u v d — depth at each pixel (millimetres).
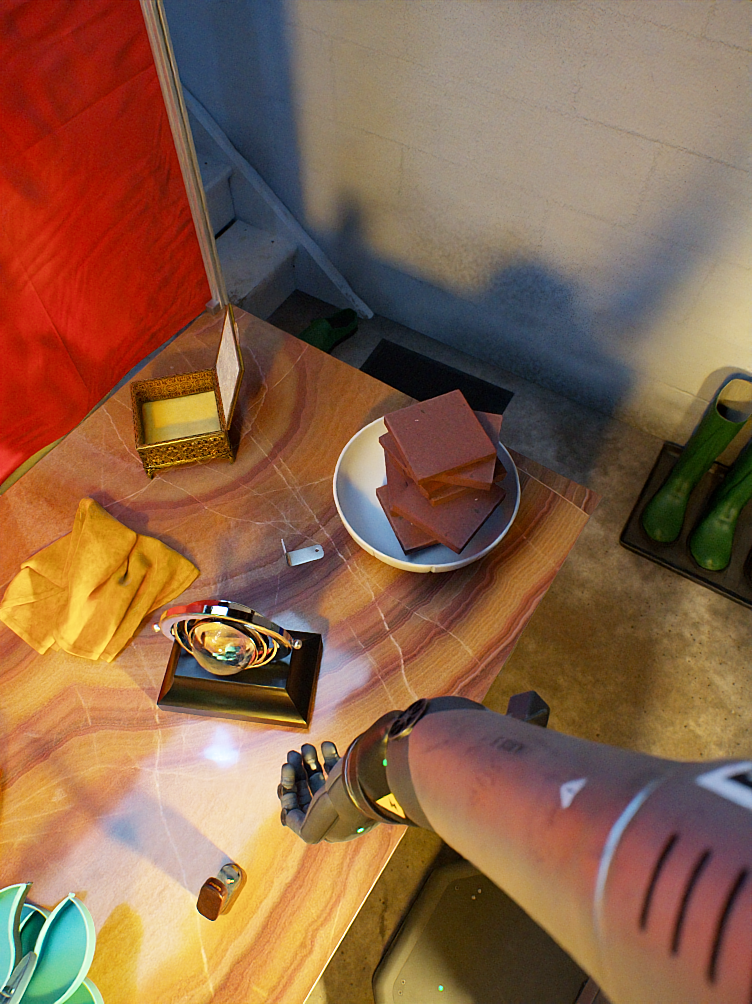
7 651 931
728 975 136
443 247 1977
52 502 1050
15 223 872
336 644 939
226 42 1853
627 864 175
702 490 1980
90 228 967
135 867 801
